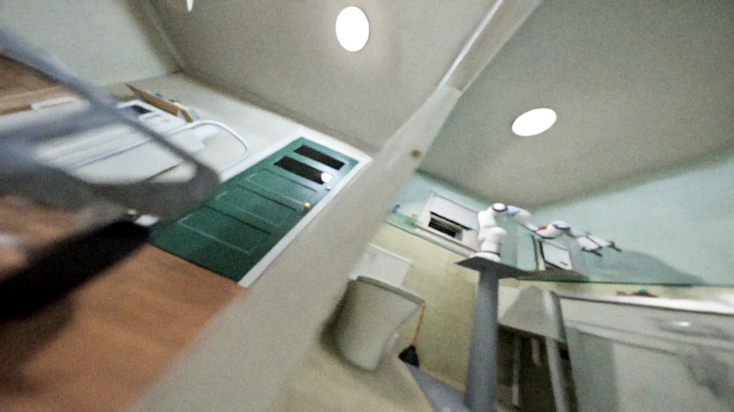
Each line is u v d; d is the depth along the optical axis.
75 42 1.651
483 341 0.884
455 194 2.313
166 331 0.436
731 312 0.627
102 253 0.317
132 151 1.244
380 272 1.317
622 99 1.177
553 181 1.849
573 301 1.005
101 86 1.924
